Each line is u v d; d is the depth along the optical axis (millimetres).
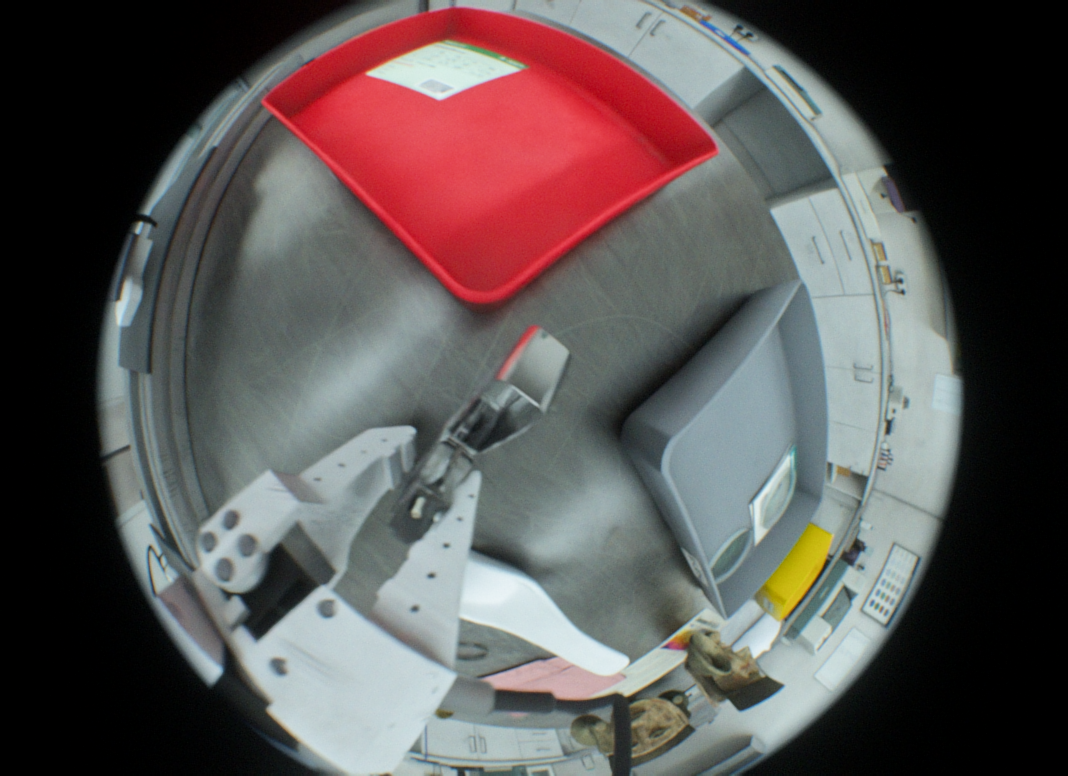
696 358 124
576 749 646
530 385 51
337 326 99
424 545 58
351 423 106
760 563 162
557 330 118
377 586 120
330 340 99
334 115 66
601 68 66
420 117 82
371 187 87
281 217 80
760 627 269
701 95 433
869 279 354
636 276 121
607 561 144
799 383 141
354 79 58
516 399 84
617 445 132
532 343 56
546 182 102
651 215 118
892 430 601
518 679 154
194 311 68
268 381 94
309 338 97
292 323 93
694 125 72
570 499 132
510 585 128
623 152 105
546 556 135
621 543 144
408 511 71
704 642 174
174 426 60
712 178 122
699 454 140
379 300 102
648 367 129
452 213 98
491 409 88
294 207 81
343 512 63
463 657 141
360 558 115
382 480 85
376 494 83
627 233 117
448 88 79
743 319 117
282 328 92
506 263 106
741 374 140
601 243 116
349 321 100
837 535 819
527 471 125
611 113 97
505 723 189
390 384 108
